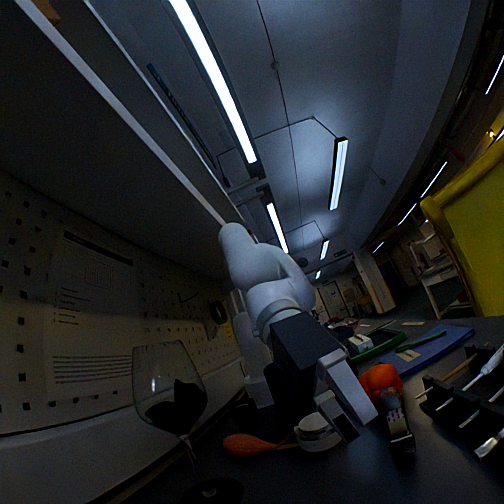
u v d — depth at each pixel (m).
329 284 8.755
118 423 0.160
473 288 0.494
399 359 0.308
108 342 0.252
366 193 3.766
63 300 0.200
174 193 0.345
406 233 6.207
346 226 5.559
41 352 0.133
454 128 2.023
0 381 0.061
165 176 0.301
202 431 0.317
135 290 0.377
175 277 0.567
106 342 0.248
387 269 7.703
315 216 4.338
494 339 0.133
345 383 0.120
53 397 0.115
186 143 0.497
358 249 5.557
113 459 0.114
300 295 0.288
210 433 0.294
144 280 0.423
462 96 1.402
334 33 0.940
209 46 0.404
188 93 1.319
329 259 5.880
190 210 0.406
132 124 0.198
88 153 0.196
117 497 0.079
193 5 0.248
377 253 8.460
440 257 3.824
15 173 0.137
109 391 0.202
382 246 8.410
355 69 1.325
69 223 0.254
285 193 3.224
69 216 0.256
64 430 0.094
